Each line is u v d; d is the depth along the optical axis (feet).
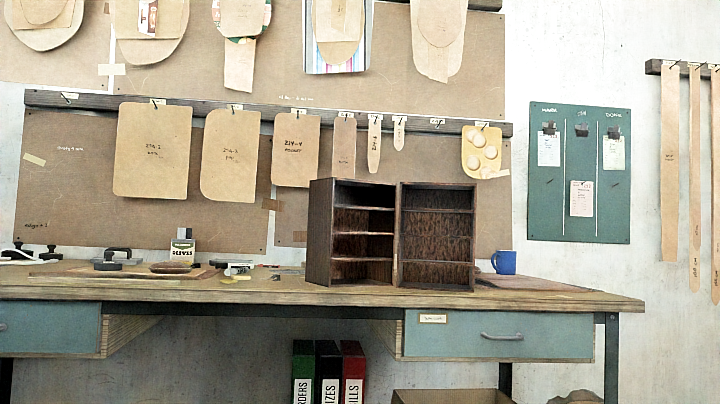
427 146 6.855
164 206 6.388
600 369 7.007
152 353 6.292
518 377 6.856
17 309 3.826
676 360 7.155
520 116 7.067
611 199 7.118
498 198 6.943
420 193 4.891
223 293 3.901
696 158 7.132
